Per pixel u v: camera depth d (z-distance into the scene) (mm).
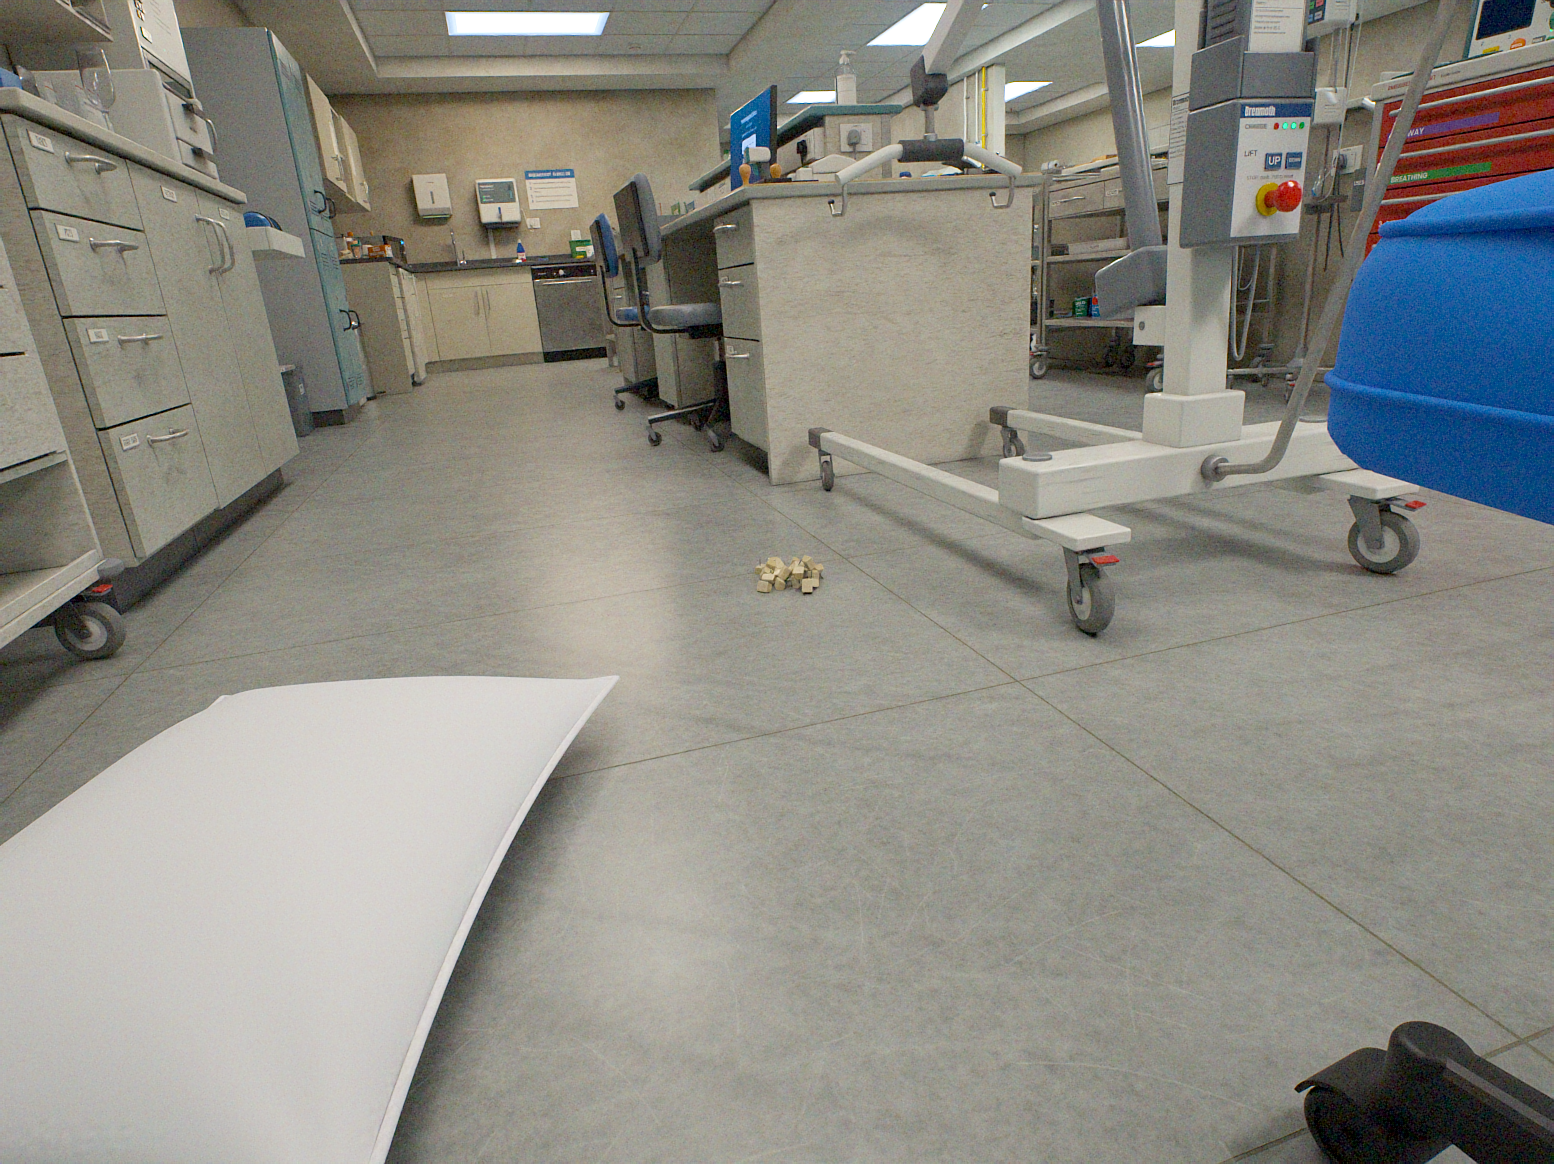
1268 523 1670
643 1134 541
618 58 7554
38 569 1413
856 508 2013
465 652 1335
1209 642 1173
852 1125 536
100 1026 510
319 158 5552
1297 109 1129
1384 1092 468
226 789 692
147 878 601
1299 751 901
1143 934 672
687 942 700
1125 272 1386
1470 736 903
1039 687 1084
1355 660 1090
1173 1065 560
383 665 1309
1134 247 1377
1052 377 4169
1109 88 1373
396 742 780
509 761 822
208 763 734
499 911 753
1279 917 678
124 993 525
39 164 1453
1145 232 1361
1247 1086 541
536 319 7965
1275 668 1085
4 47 2447
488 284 7766
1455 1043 439
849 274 2209
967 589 1440
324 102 5936
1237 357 1313
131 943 554
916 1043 591
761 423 2336
